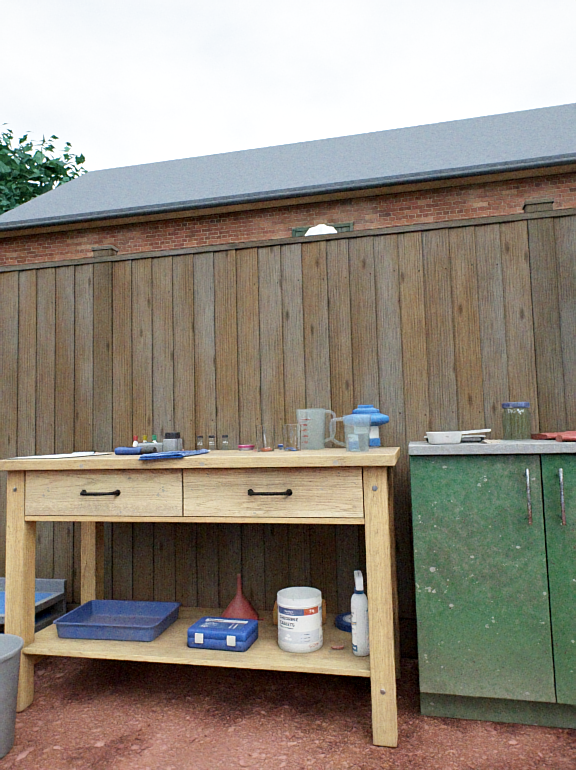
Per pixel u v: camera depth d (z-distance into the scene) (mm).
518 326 2300
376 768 1573
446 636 1784
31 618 2015
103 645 1971
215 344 2588
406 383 2385
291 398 2489
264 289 2554
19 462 1969
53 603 2429
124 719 1877
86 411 2705
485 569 1773
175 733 1780
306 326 2499
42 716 1917
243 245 2582
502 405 2098
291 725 1811
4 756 1685
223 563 2504
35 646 1981
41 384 2773
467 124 12519
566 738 1705
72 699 2021
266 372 2524
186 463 1832
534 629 1730
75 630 2036
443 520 1811
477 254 2359
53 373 2759
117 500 1923
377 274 2446
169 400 2613
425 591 1808
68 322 2760
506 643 1745
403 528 2342
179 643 1969
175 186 11661
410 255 2418
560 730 1740
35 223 10977
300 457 1751
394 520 2183
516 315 2305
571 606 1712
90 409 2699
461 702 1825
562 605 1718
